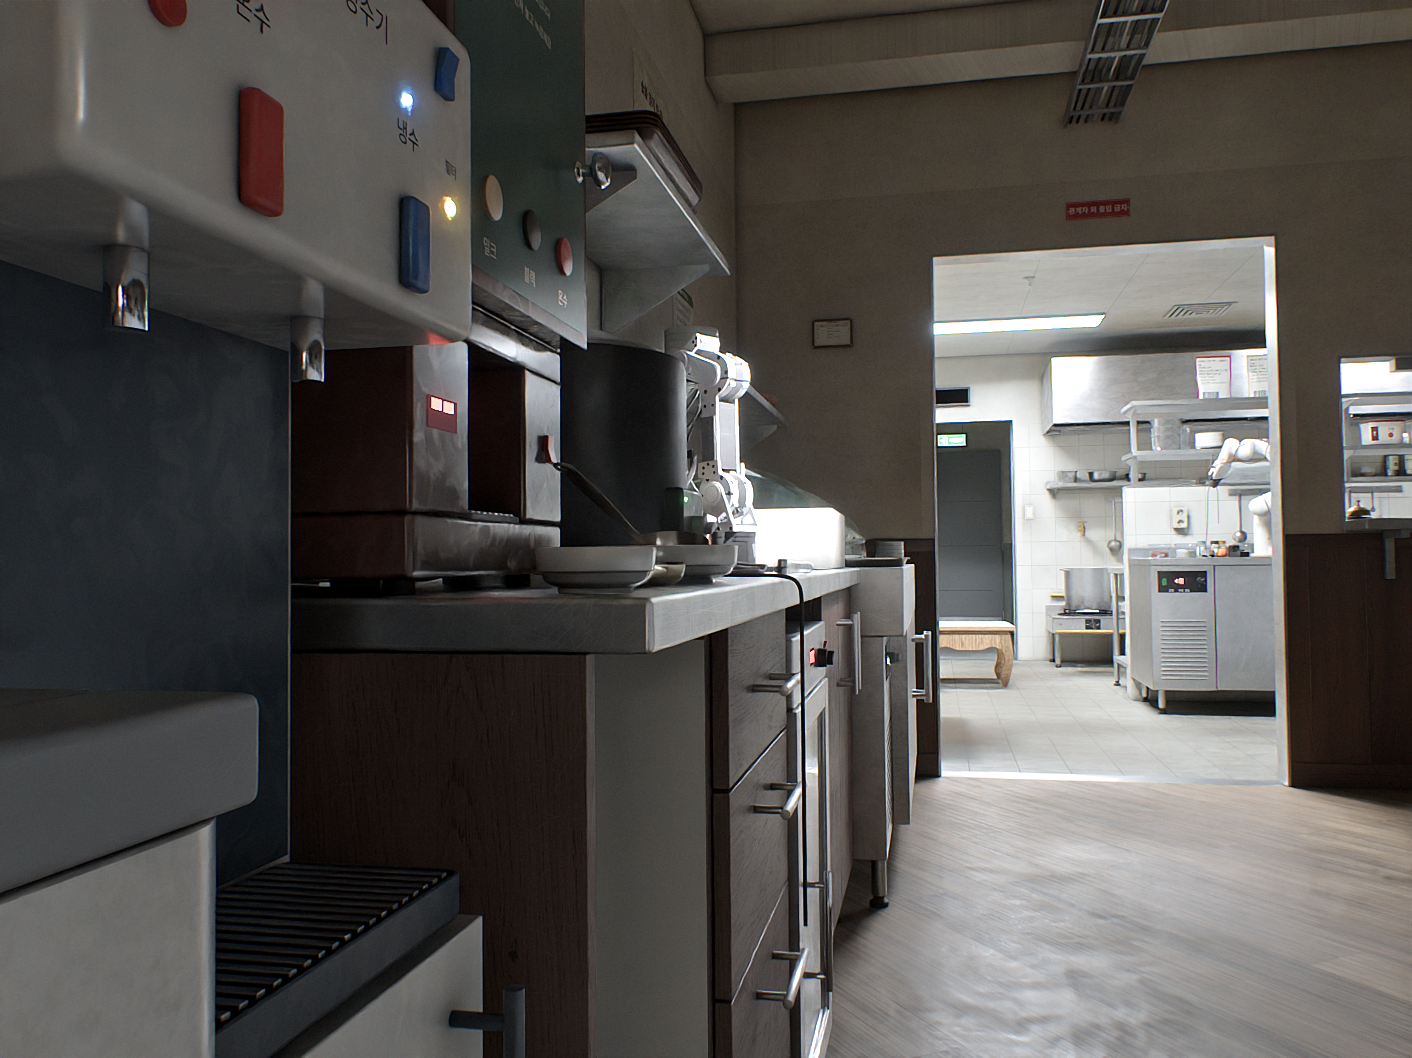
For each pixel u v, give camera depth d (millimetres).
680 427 1413
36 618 504
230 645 643
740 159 4631
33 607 503
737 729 1157
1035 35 3800
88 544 536
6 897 213
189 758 265
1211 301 7491
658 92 3328
